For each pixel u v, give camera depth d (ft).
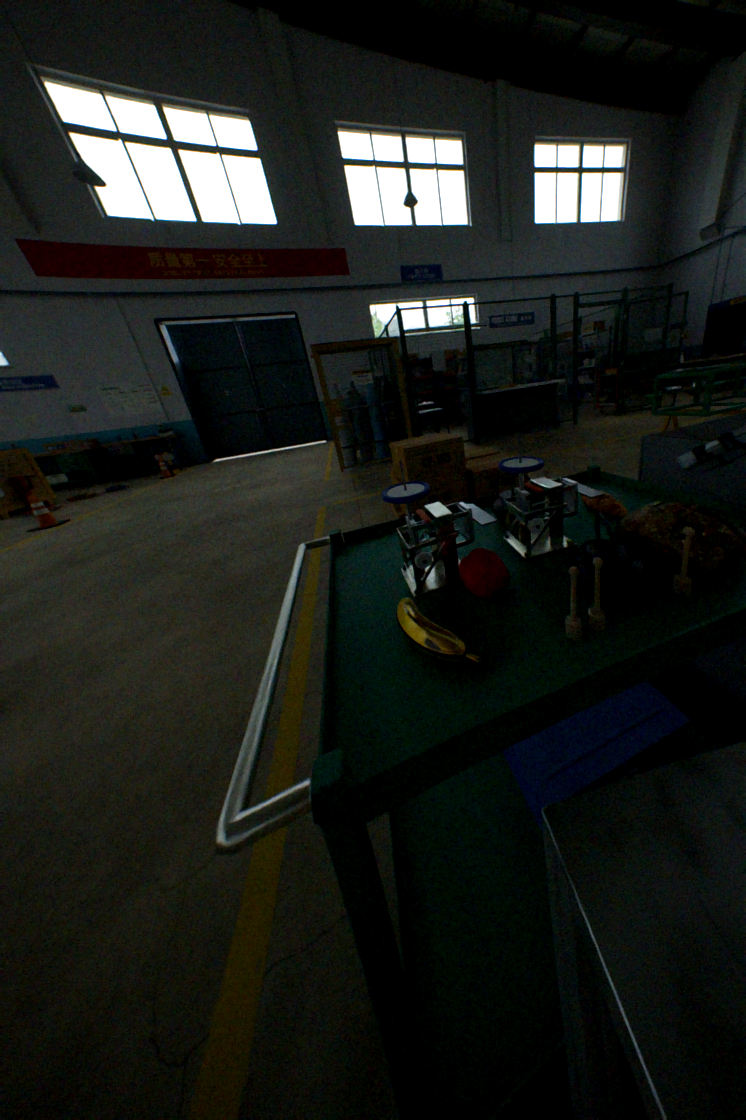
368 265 27.321
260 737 1.049
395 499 1.603
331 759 0.909
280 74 22.741
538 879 2.047
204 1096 1.992
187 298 24.202
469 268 29.979
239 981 2.234
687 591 1.475
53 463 24.317
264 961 2.272
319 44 23.321
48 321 22.448
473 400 17.265
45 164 20.962
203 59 21.864
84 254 22.171
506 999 1.748
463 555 2.098
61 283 22.200
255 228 24.424
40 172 20.975
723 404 11.067
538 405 18.643
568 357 18.579
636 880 0.883
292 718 3.741
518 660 1.270
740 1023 0.737
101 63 20.788
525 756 2.177
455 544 1.805
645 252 35.395
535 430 19.113
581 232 32.536
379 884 1.085
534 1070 1.579
